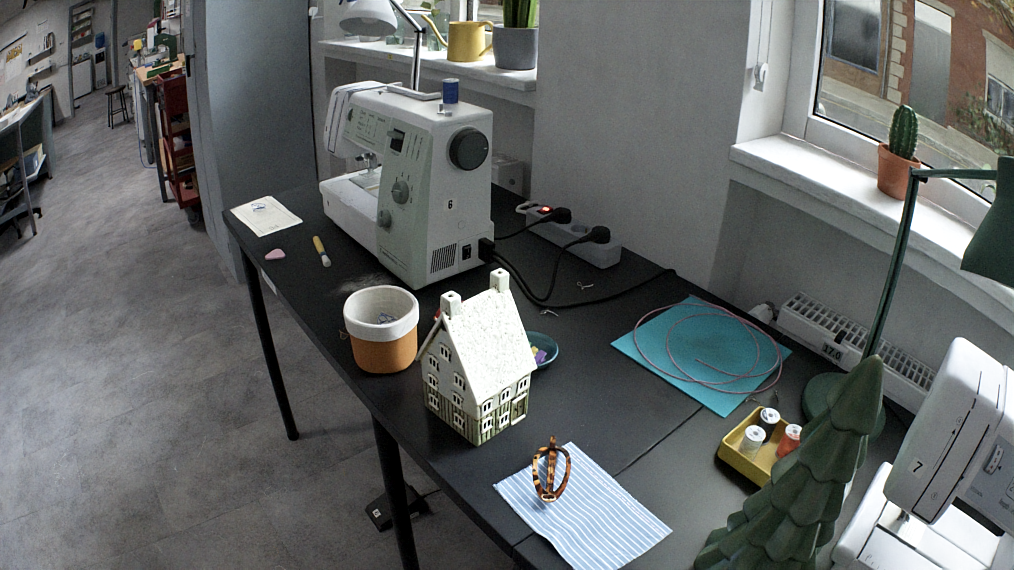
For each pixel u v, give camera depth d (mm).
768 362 814
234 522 1320
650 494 612
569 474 614
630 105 1033
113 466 1392
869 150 846
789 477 411
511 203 1277
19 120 2354
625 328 889
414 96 956
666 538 557
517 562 557
